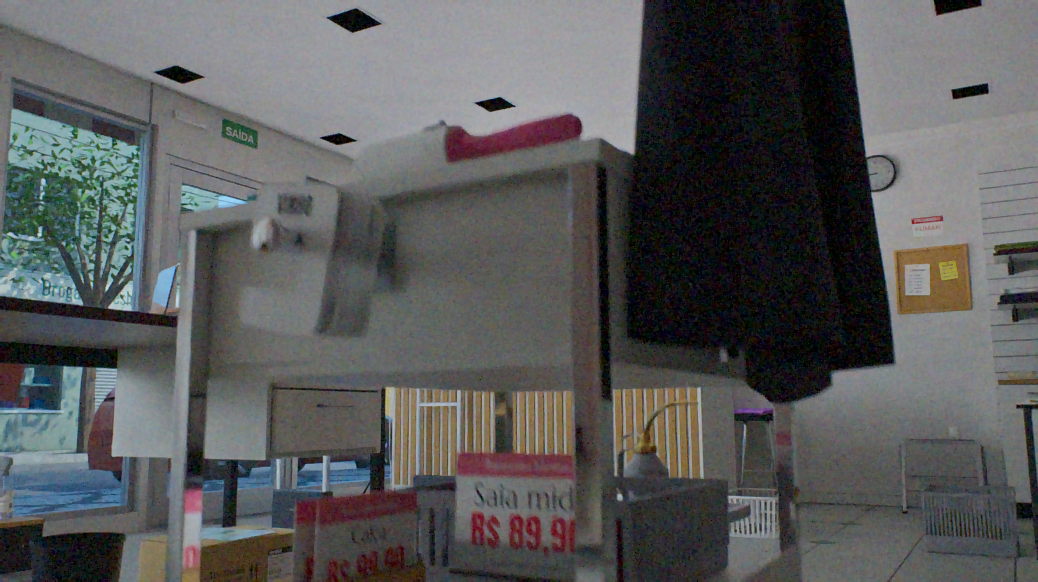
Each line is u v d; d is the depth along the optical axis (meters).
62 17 4.120
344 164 6.356
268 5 4.015
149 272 4.849
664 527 0.891
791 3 0.938
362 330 0.674
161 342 2.442
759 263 0.589
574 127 0.655
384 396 2.759
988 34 4.374
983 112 5.506
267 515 5.349
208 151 5.261
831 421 5.884
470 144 0.704
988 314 5.480
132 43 4.410
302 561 0.787
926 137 5.790
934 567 3.370
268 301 0.659
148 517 4.720
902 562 3.496
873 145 5.957
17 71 4.260
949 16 4.174
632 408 4.563
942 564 3.437
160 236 4.914
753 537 4.221
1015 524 3.591
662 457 4.442
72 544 2.228
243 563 2.552
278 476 4.161
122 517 4.573
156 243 4.887
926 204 5.741
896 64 4.741
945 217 5.673
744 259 0.603
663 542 0.885
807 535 4.290
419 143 0.719
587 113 5.474
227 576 2.502
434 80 4.922
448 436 5.139
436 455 5.158
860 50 4.556
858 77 4.920
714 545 1.035
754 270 0.592
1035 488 3.543
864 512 5.284
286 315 0.646
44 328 2.049
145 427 2.562
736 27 0.629
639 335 0.616
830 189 0.923
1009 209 5.472
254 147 5.589
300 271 0.644
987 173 5.572
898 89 5.106
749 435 6.154
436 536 0.928
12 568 3.390
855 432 5.798
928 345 5.635
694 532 0.970
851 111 0.922
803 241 0.577
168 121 5.022
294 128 5.719
